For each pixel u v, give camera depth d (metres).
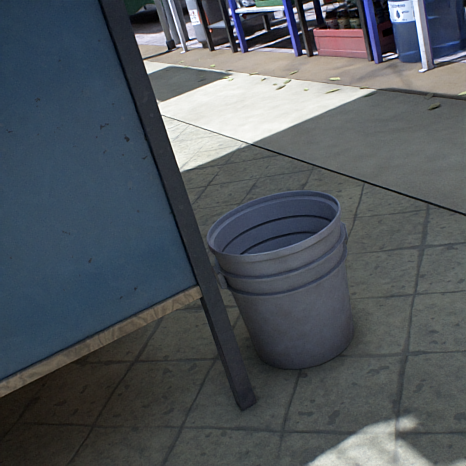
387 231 1.331
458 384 0.886
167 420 0.987
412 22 2.386
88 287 0.809
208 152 2.164
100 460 0.948
